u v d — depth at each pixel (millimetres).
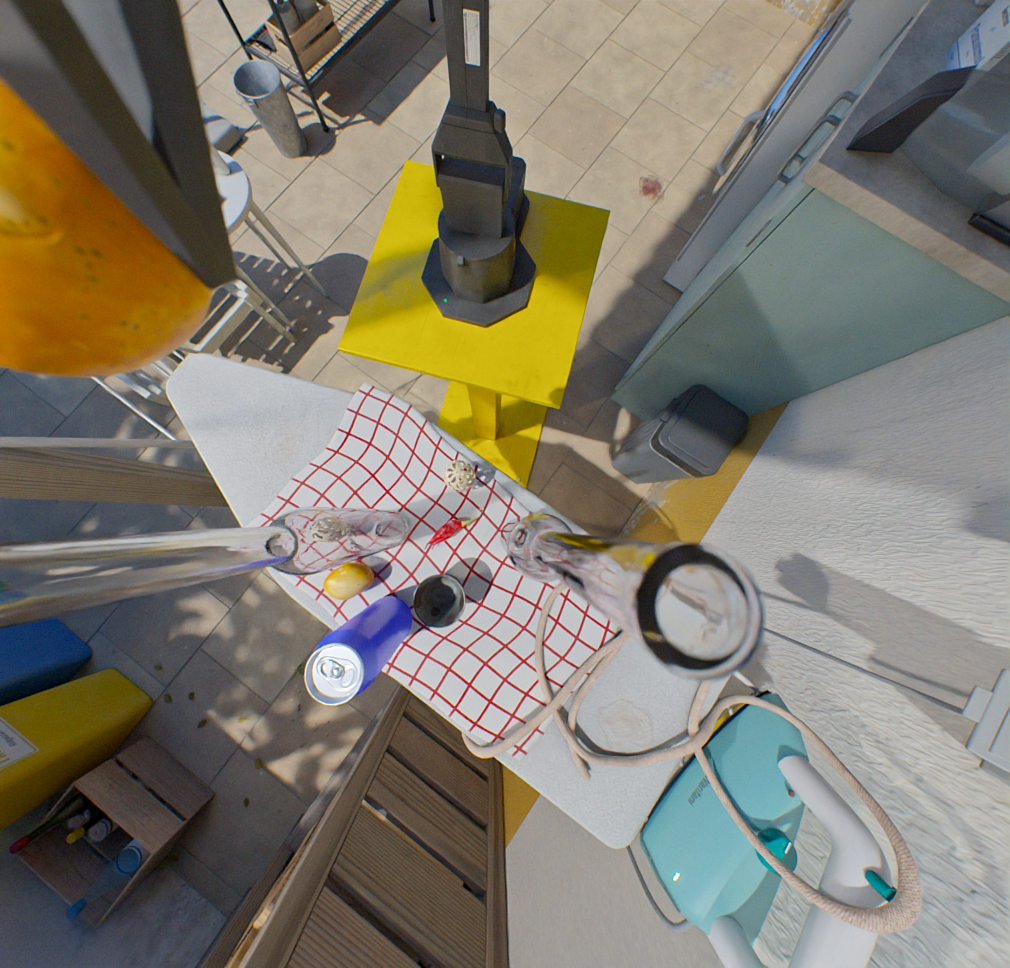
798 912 283
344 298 1336
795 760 285
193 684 1136
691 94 1492
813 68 714
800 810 274
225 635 1158
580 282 462
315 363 1297
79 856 949
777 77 1511
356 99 1464
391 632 274
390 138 1439
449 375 441
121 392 1271
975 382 439
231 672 1146
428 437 370
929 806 260
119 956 878
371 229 1379
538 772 327
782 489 627
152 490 745
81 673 1136
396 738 733
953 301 479
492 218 353
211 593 1180
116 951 881
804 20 1555
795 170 673
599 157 1441
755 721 329
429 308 453
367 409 373
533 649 342
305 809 1090
